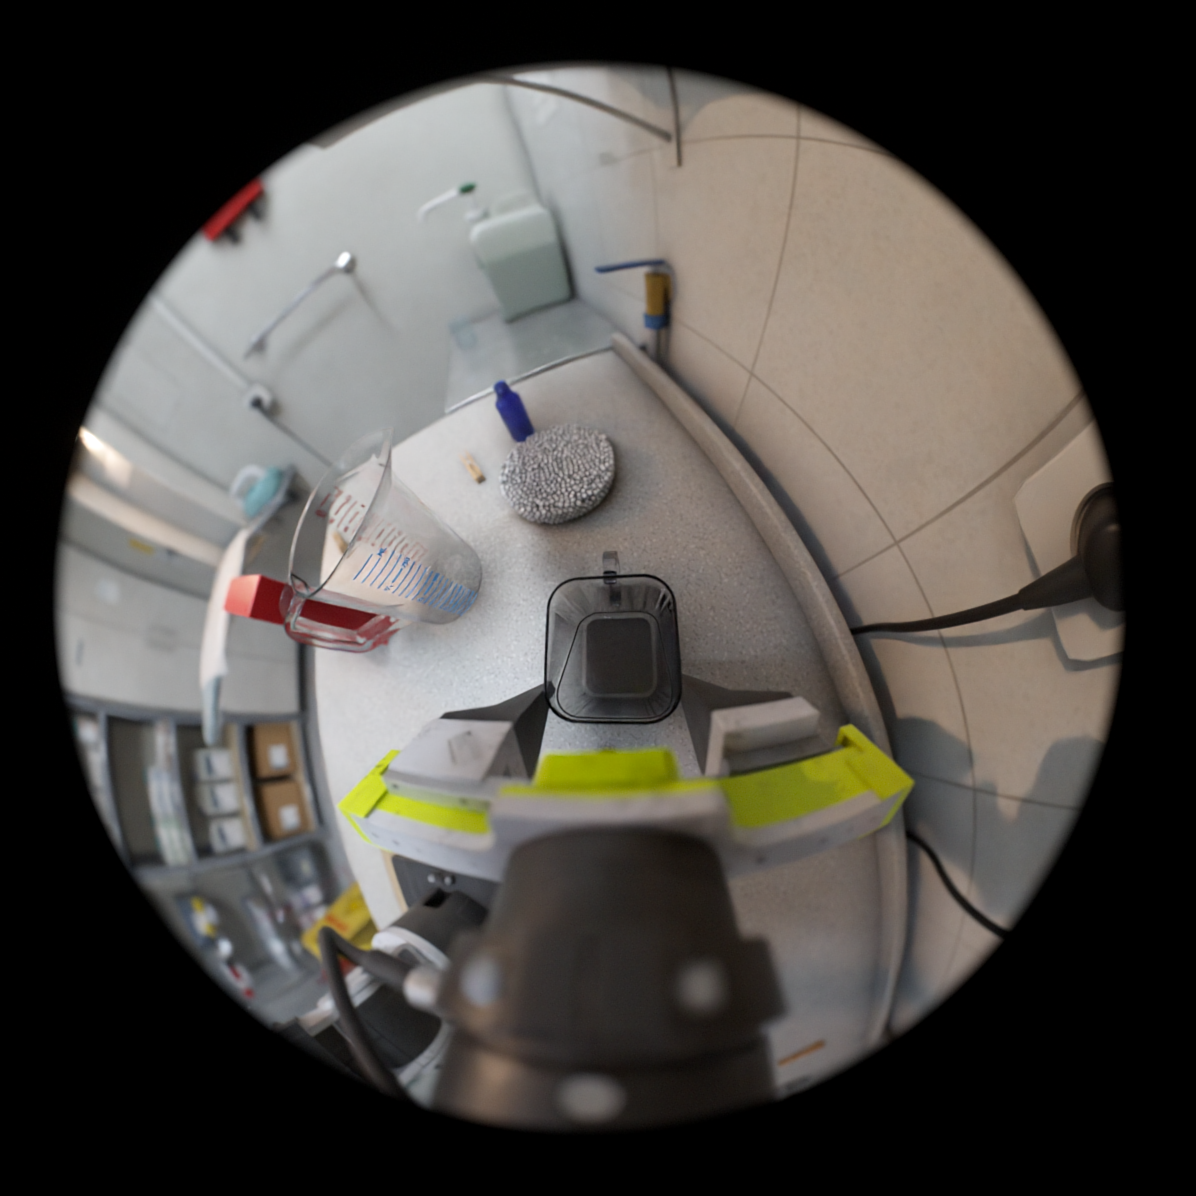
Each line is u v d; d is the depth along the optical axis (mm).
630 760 55
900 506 111
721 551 224
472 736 83
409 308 426
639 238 179
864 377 94
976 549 66
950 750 88
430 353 567
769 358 157
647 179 96
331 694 254
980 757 61
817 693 176
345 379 506
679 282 186
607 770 53
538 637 230
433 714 226
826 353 109
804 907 117
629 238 191
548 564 250
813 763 62
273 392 395
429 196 183
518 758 91
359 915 601
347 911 594
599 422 297
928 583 104
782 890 129
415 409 708
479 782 64
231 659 864
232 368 249
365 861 185
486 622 243
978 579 68
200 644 679
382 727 230
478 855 51
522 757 95
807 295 92
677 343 259
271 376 355
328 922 481
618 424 291
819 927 103
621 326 364
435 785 63
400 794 63
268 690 1059
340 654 268
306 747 1242
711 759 84
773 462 218
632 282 255
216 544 616
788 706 77
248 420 400
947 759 89
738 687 190
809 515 200
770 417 193
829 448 150
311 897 665
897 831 100
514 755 88
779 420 185
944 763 91
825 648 176
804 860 134
